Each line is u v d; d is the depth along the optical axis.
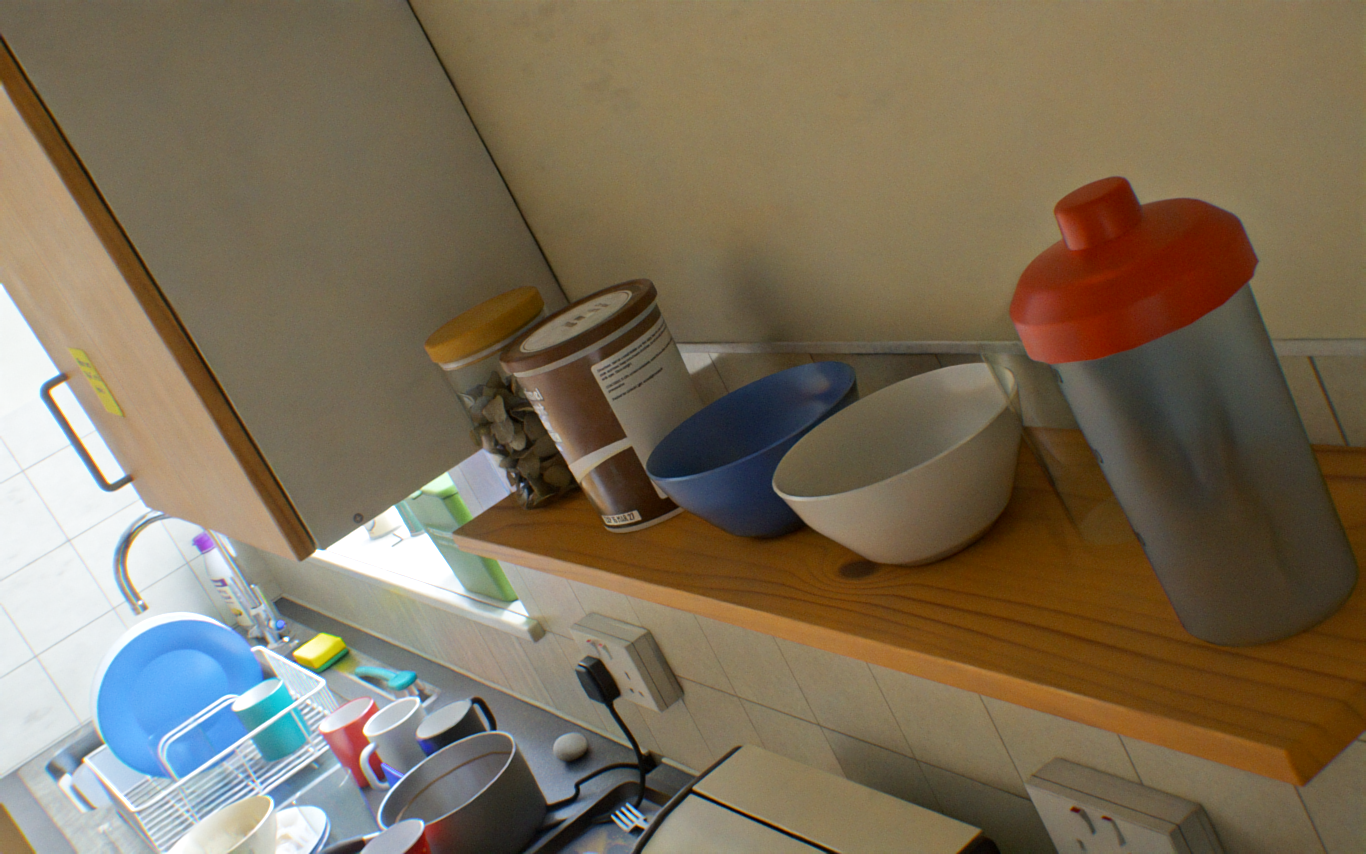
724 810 1.564
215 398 1.452
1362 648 0.741
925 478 0.942
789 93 1.131
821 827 1.459
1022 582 0.928
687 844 1.555
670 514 1.266
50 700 3.331
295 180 1.475
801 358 1.308
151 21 1.420
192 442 1.571
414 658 2.834
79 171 1.399
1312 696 0.726
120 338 1.567
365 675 2.817
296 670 2.758
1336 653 0.745
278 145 1.468
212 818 2.384
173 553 3.424
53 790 3.075
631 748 2.179
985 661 0.870
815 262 1.218
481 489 2.118
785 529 1.130
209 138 1.442
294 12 1.472
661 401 1.250
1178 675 0.783
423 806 2.192
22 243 1.684
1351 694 0.717
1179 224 0.731
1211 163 0.874
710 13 1.155
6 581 3.289
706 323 1.402
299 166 1.477
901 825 1.408
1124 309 0.715
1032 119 0.959
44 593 3.319
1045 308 0.739
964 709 1.410
